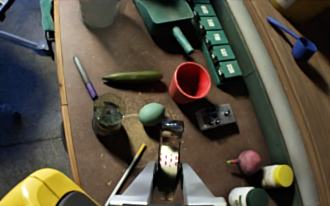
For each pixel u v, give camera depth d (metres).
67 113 0.566
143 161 0.584
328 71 0.409
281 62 0.369
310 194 0.574
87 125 0.572
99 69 0.635
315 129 0.337
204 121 0.640
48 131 1.347
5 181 1.154
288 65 0.368
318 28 0.458
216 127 0.685
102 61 0.647
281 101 0.651
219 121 0.637
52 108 1.404
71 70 0.608
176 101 0.662
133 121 0.613
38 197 0.050
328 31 0.469
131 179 0.558
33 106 1.367
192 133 0.654
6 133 1.253
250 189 0.558
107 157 0.559
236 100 0.744
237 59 0.791
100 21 0.692
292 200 0.625
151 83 0.670
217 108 0.668
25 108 1.346
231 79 0.737
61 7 0.668
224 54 0.721
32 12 1.587
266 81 0.697
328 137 0.343
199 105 0.694
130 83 0.649
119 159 0.567
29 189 0.051
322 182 0.313
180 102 0.654
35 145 1.292
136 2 0.704
